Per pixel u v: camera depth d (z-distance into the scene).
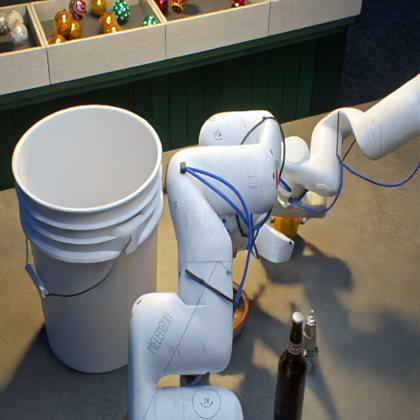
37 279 1.362
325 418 1.387
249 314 1.574
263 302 1.602
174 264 1.681
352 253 1.729
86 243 1.245
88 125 1.458
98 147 1.486
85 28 2.195
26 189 1.244
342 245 1.748
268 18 2.278
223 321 0.948
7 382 1.427
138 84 2.499
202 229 0.946
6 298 1.589
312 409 1.401
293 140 1.517
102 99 2.465
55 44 2.005
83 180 1.516
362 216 1.831
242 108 2.761
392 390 1.441
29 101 2.054
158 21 2.154
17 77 1.997
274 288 1.634
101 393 1.412
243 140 1.079
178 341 0.931
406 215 1.839
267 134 1.040
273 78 2.758
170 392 0.956
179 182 0.974
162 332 0.930
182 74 2.562
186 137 2.719
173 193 0.976
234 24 2.231
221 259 0.950
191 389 0.962
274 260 1.482
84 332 1.379
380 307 1.603
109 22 2.124
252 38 2.288
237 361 1.479
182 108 2.634
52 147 1.437
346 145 2.059
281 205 1.639
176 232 0.975
